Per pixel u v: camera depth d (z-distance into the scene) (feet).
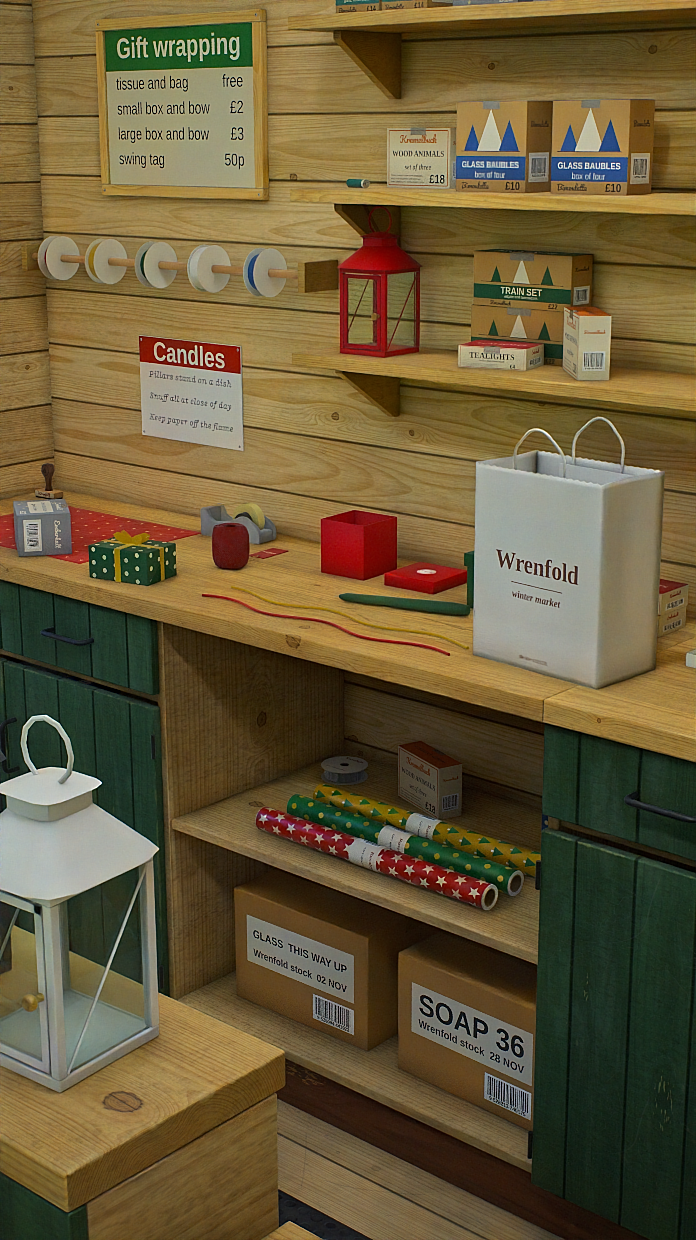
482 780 10.634
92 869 3.862
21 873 3.822
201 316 11.434
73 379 12.435
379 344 9.744
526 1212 9.043
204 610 9.548
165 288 11.607
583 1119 8.474
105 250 11.498
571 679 8.275
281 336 10.991
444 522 10.414
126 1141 3.739
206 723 10.332
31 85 12.025
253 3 10.576
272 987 10.374
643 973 8.044
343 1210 9.148
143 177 11.470
